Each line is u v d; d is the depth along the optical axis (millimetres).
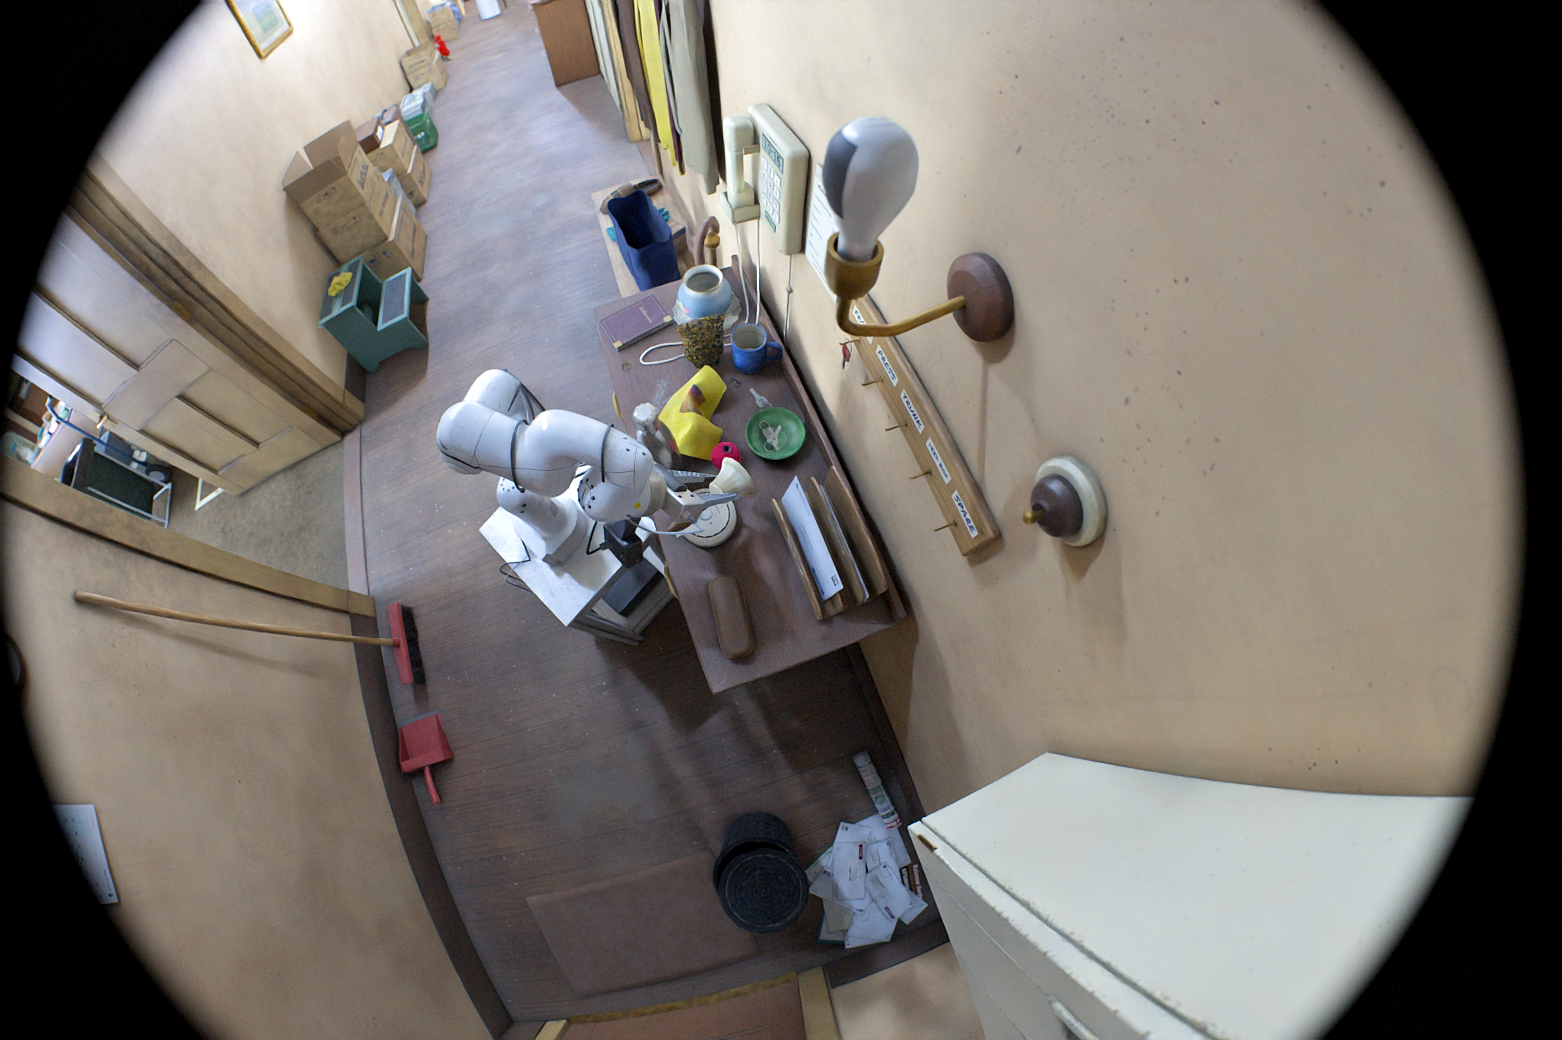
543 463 612
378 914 1011
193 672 759
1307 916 108
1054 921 249
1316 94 85
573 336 2095
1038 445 448
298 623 1259
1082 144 248
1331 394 155
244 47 843
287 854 816
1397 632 131
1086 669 466
